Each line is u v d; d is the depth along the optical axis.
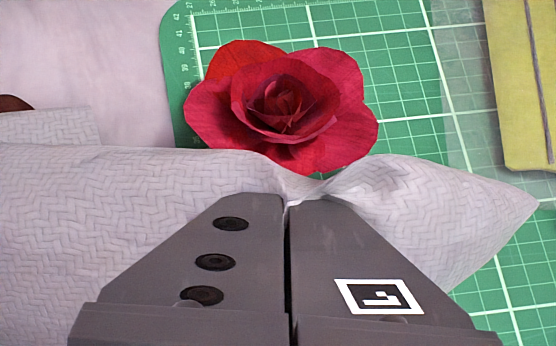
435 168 0.211
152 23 0.350
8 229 0.236
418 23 0.354
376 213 0.202
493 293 0.311
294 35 0.348
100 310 0.134
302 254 0.173
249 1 0.354
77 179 0.232
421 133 0.334
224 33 0.347
